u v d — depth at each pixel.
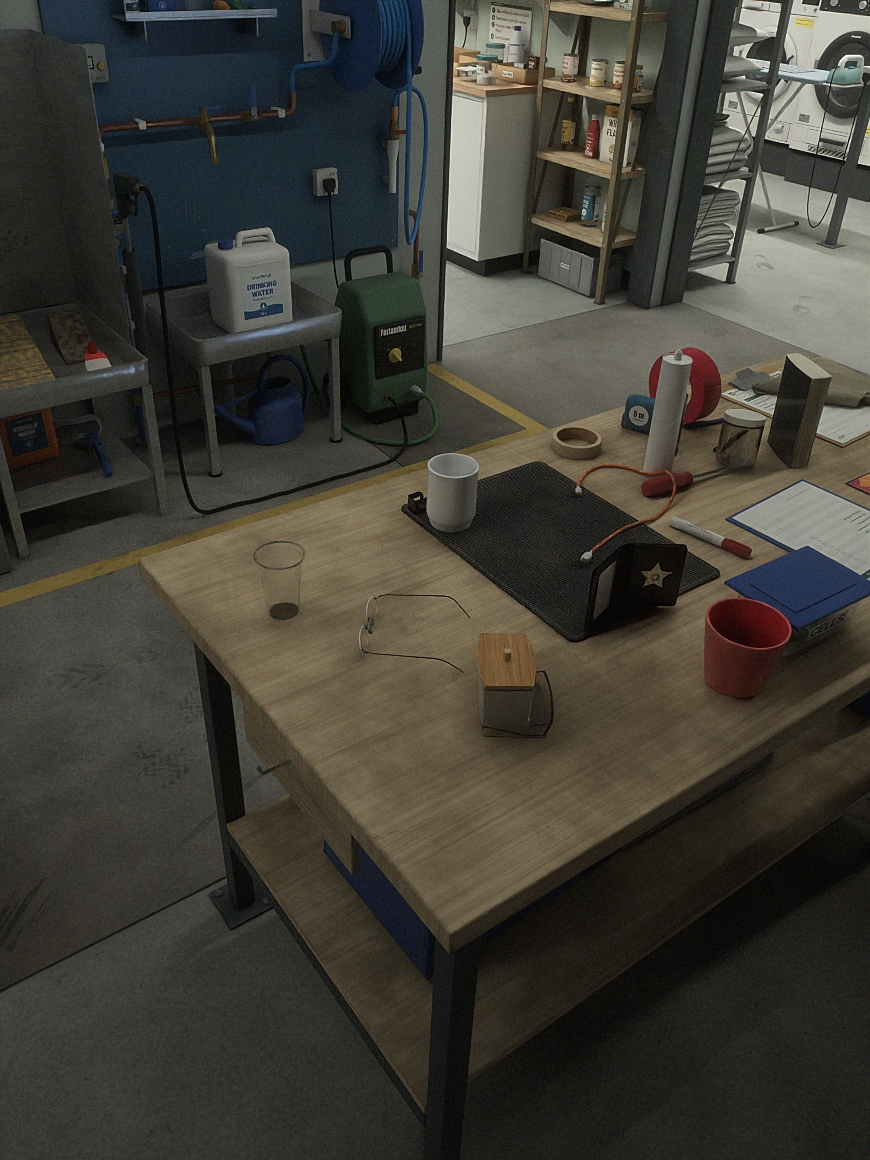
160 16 2.801
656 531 1.585
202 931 1.868
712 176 4.804
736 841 1.761
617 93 4.421
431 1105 1.326
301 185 3.437
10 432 2.932
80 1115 1.581
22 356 2.815
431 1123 1.350
